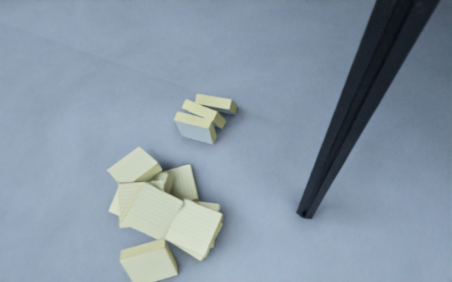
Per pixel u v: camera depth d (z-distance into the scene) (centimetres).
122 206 72.6
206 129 84.4
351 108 36.8
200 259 74.8
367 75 31.4
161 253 70.4
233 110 92.5
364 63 29.2
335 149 46.1
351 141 40.9
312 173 54.5
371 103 33.2
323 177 56.0
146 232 71.6
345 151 43.6
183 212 74.9
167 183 81.1
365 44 27.4
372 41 26.8
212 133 88.4
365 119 35.9
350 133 39.5
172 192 83.6
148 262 71.1
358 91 33.9
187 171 86.1
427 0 22.0
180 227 73.2
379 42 26.7
